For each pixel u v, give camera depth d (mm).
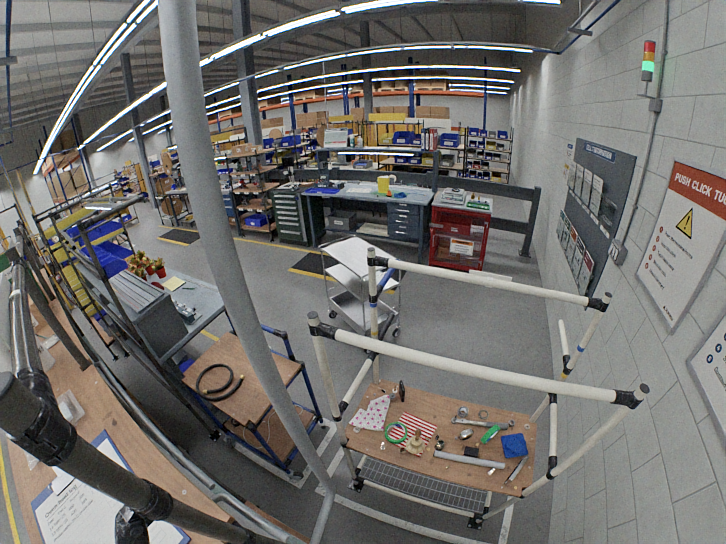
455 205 3087
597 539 621
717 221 485
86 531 192
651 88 801
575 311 1881
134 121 6339
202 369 1339
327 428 1848
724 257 455
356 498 1391
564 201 2572
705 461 344
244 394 1216
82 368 483
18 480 207
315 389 2157
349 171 4407
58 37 2985
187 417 1849
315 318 662
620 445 800
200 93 95
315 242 4280
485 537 1078
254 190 4262
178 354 2039
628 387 906
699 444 391
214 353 1445
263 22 6725
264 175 5147
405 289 3281
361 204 4658
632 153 1100
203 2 4547
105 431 353
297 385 2192
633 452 693
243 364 1382
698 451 384
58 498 215
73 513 206
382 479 1497
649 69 696
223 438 1727
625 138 1168
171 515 158
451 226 3342
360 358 2432
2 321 145
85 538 183
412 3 2120
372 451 1008
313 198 4200
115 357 2310
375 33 9871
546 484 1270
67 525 186
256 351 171
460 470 895
